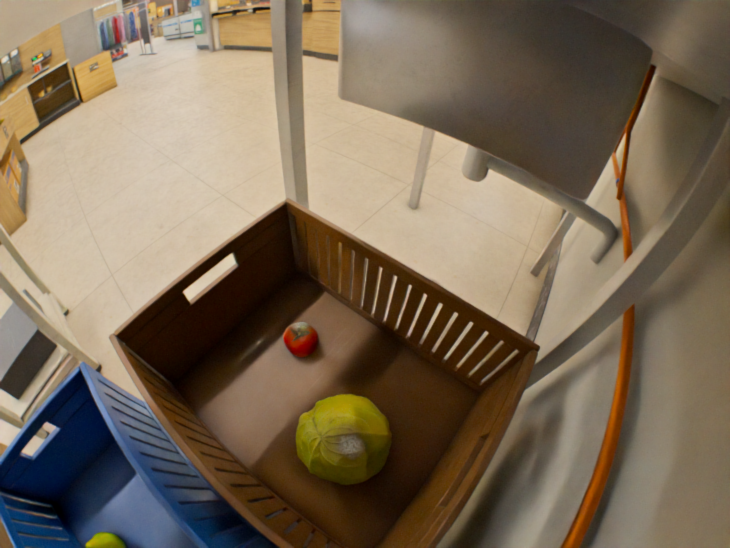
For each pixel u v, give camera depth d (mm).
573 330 357
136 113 2061
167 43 6237
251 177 1349
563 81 242
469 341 463
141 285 912
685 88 260
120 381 679
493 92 305
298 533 270
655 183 368
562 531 173
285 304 643
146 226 1107
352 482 370
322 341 593
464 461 330
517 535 233
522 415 517
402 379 550
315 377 543
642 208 404
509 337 396
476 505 400
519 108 297
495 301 969
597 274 530
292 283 681
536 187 565
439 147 1653
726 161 115
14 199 967
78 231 1067
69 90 2641
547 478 279
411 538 262
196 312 477
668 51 122
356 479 360
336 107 1967
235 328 595
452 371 546
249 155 1485
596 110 236
